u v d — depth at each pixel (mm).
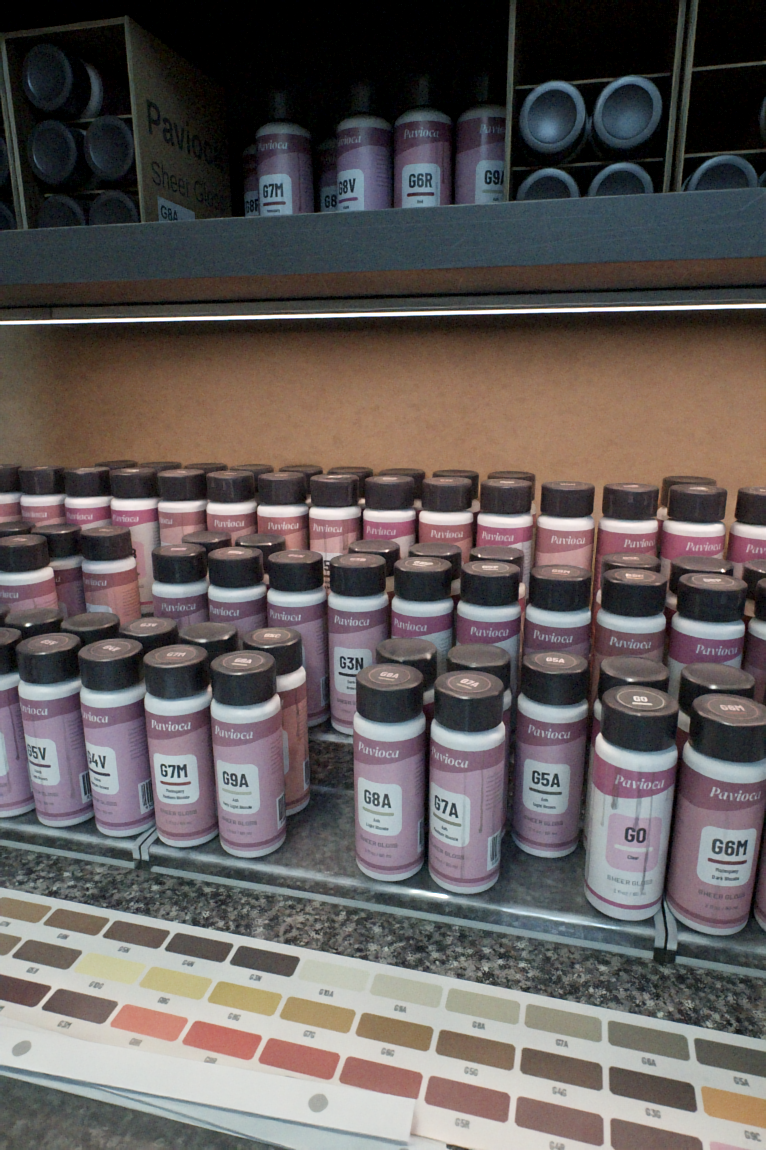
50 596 463
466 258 269
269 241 285
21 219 408
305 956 324
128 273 302
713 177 334
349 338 536
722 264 265
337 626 403
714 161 332
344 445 558
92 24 369
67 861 388
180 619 426
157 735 359
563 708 346
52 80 385
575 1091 263
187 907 355
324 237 280
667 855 356
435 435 539
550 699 344
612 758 309
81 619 416
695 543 414
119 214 395
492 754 323
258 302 400
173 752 360
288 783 395
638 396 499
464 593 386
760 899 318
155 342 573
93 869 382
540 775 354
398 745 330
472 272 284
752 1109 257
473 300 373
